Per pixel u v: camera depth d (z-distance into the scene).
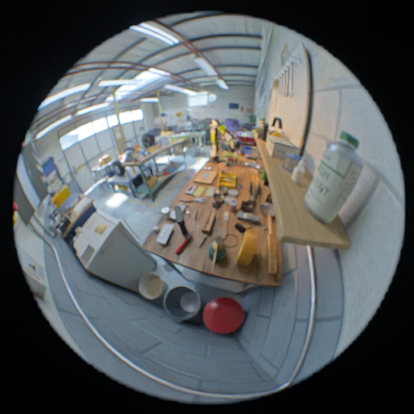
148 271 1.102
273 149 0.382
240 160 1.229
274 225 0.581
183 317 0.609
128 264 0.808
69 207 0.683
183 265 0.459
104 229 0.640
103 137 2.840
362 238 0.078
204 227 0.561
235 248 0.502
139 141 4.906
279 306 0.301
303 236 0.144
